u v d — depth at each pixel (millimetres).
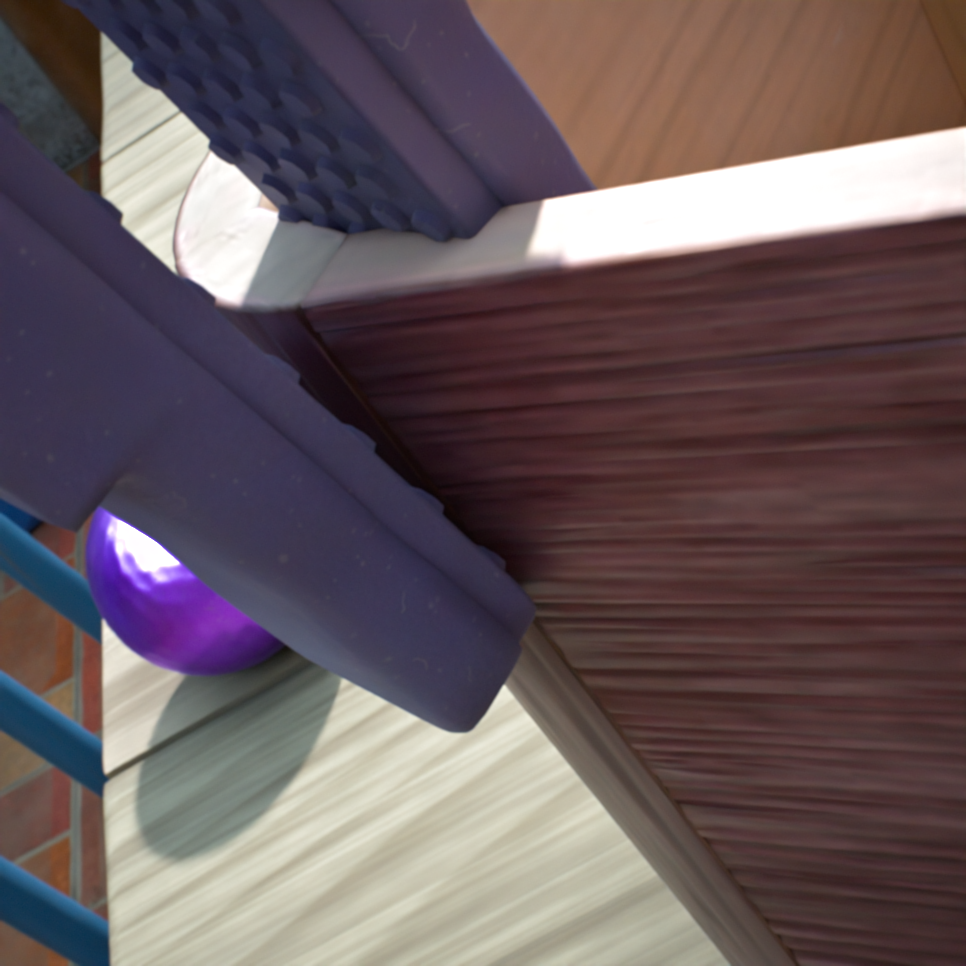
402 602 120
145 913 296
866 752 135
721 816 153
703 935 234
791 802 146
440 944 257
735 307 103
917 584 116
